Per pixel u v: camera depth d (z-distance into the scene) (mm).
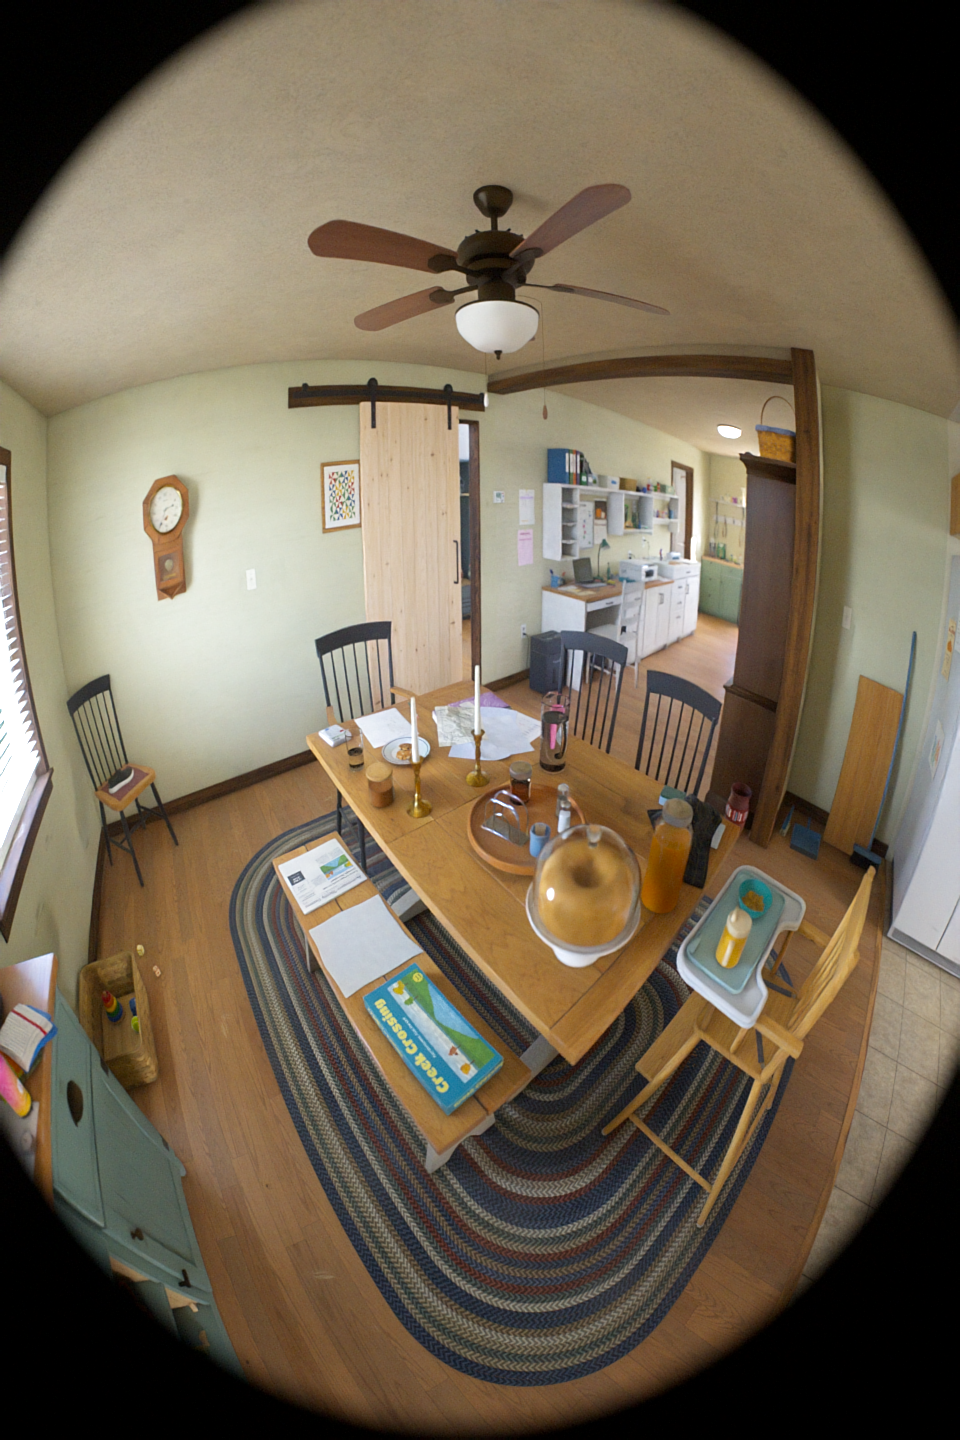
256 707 3003
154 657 2413
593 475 4564
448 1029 1070
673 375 2353
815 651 2243
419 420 3215
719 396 2988
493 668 4406
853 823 1948
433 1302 657
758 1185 745
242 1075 1271
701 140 523
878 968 1213
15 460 1059
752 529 2127
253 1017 1520
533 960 965
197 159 520
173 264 928
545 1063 1377
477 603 4139
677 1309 501
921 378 857
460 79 501
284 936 1938
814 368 1411
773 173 494
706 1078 1201
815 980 755
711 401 3235
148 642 2364
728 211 759
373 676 3494
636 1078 1293
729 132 447
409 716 2084
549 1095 1300
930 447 1129
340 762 1743
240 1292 545
